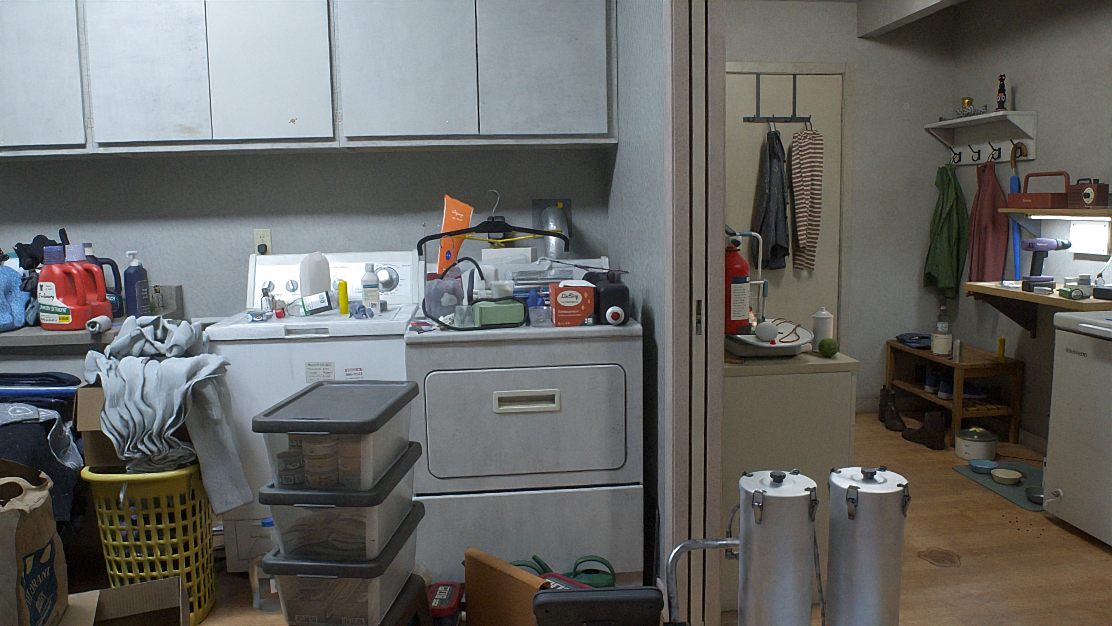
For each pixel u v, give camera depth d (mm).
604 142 3101
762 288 3527
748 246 4672
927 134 4684
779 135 4498
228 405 2563
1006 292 3617
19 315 2807
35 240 2960
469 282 2755
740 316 2378
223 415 2452
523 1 2980
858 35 4542
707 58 2208
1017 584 2629
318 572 1851
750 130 4583
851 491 1591
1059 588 2587
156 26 2857
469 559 2406
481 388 2464
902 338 4666
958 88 4610
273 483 1903
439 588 2428
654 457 2628
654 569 2584
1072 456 2988
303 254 3255
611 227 3346
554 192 3414
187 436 2425
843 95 4601
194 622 2470
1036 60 3926
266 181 3286
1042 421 3987
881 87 4618
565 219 3271
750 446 2465
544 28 3001
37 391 2449
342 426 1799
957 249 4601
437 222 3380
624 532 2564
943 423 4082
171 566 2406
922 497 3450
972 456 3896
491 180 3380
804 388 2458
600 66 3040
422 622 2161
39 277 2715
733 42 4497
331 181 3313
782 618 1600
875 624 1608
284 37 2909
